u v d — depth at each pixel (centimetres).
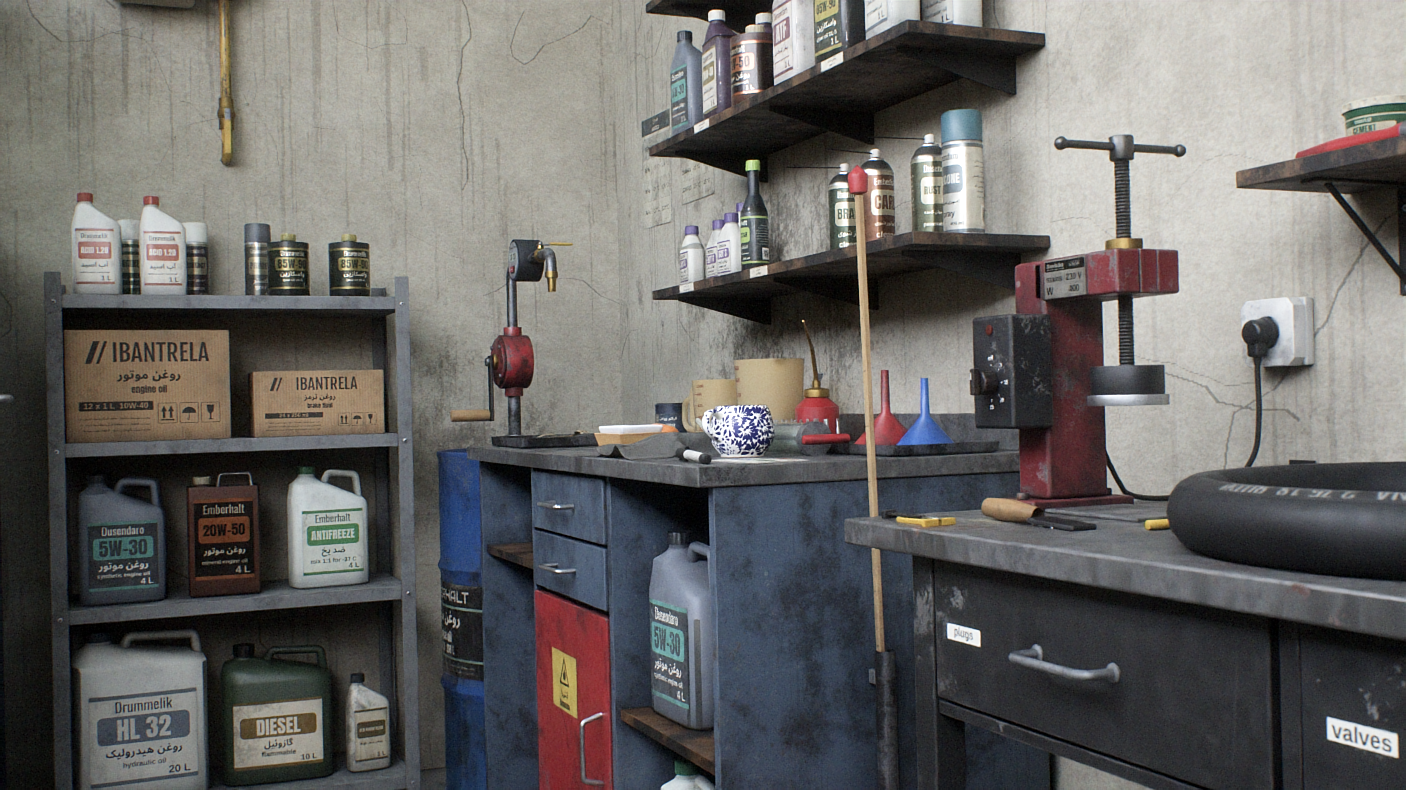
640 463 212.8
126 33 348.7
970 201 215.3
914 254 215.7
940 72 233.1
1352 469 137.2
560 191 393.9
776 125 274.9
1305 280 170.7
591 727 244.1
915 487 206.6
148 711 321.6
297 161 365.0
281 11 363.9
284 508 362.4
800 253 295.2
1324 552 100.4
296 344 364.2
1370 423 162.3
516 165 388.9
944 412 245.3
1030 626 133.5
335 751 366.6
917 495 206.7
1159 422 195.0
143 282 325.5
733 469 194.1
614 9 399.4
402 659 374.1
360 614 369.8
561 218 393.9
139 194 349.4
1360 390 163.5
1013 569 130.8
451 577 340.5
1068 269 159.0
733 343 327.8
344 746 367.6
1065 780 216.0
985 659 140.5
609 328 399.2
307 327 365.4
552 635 264.8
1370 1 161.1
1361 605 94.3
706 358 342.8
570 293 394.7
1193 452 189.0
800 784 198.2
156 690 322.5
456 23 382.6
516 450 280.5
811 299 290.9
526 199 389.9
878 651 200.2
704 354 343.9
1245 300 179.8
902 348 257.9
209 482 333.2
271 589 340.7
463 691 336.0
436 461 378.6
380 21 374.3
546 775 270.4
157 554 323.9
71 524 342.0
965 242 210.2
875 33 221.4
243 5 360.1
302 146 365.6
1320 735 101.5
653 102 372.5
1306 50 169.8
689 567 224.3
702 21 340.9
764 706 196.1
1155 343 195.4
